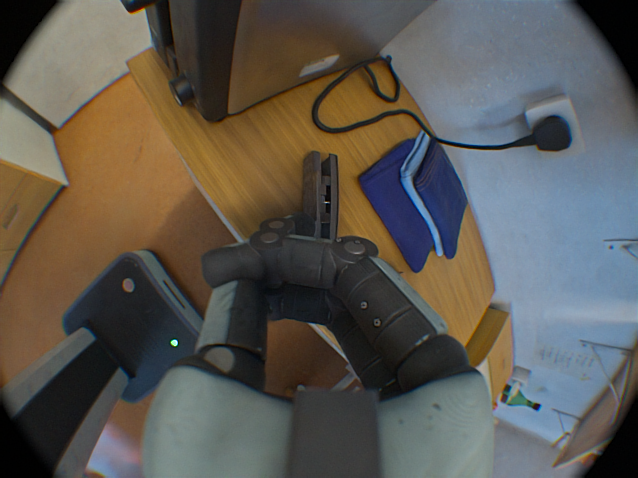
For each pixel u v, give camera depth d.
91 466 0.467
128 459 0.647
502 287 0.408
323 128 0.233
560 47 0.077
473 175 0.324
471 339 0.421
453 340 0.059
